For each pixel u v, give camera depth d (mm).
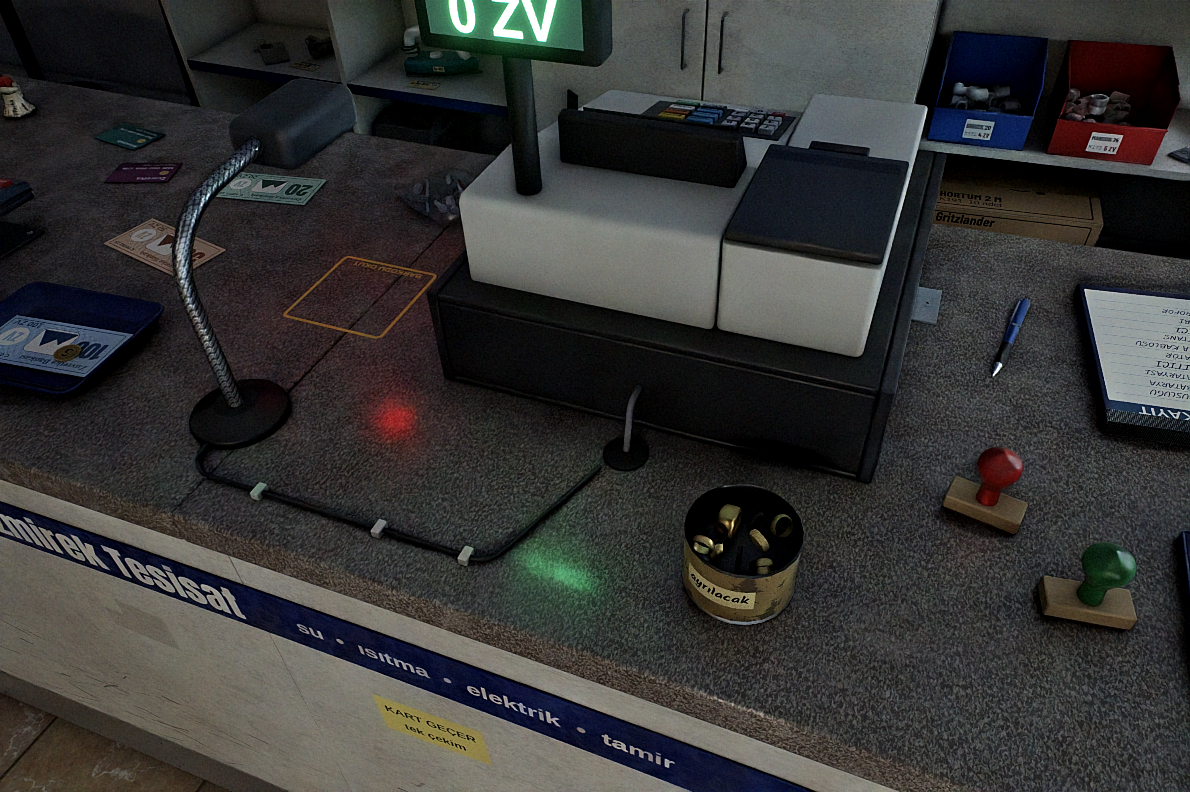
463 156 1190
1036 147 2041
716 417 737
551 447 769
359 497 734
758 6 1992
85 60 3496
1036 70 2151
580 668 632
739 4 2005
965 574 653
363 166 1179
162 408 829
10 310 938
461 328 786
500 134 2937
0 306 933
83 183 1170
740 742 674
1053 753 553
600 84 2265
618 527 699
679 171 726
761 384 694
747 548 637
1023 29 2161
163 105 1349
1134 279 916
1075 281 918
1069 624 619
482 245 752
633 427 783
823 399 680
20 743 1566
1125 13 2066
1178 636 610
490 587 661
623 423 788
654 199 710
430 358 868
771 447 735
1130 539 671
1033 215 2124
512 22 622
